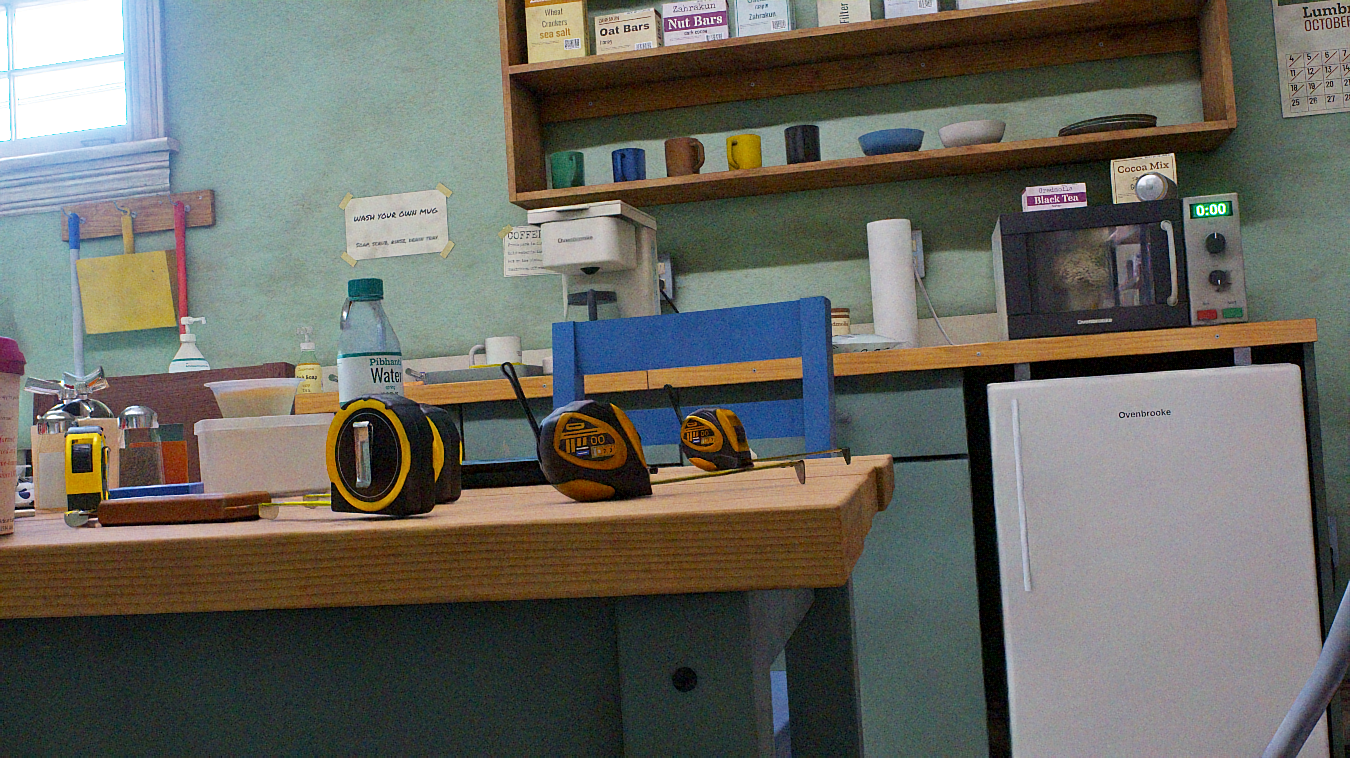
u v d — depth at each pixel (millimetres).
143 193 3591
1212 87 2905
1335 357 2957
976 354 2476
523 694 659
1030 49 3095
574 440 728
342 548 616
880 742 2526
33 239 3671
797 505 578
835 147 3206
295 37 3516
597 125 3333
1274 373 2327
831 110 3210
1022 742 2403
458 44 3417
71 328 3638
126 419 1141
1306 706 1040
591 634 653
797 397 2575
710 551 583
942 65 3137
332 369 3447
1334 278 2961
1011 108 3121
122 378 1999
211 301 3549
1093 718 2378
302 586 620
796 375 2546
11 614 650
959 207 3141
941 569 2510
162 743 697
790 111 3231
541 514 634
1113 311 2639
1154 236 2628
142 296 3510
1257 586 2324
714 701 618
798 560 575
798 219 3221
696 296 3270
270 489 1190
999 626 2905
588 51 3216
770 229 3235
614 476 732
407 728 670
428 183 3425
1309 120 2980
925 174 3102
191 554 631
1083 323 2649
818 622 1246
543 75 3154
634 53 3059
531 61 3197
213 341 3545
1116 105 3070
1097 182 3075
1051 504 2402
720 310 1860
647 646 625
